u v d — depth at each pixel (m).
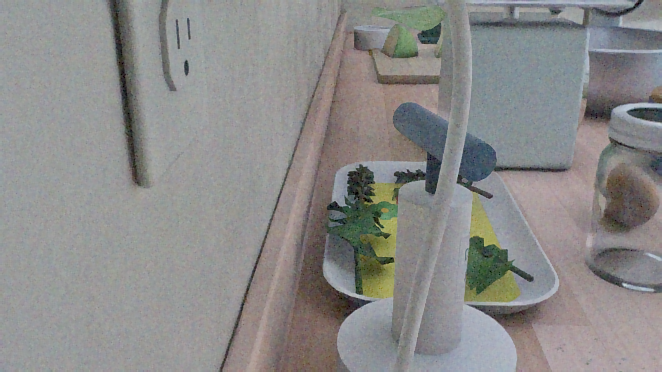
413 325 0.216
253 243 0.386
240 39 0.332
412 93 1.087
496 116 0.697
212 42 0.271
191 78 0.207
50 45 0.130
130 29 0.162
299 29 0.637
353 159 0.759
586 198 0.645
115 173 0.167
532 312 0.447
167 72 0.185
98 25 0.154
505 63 0.678
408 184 0.341
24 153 0.121
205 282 0.267
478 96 0.691
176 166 0.222
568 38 0.666
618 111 0.467
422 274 0.211
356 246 0.490
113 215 0.166
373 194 0.622
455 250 0.323
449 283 0.329
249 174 0.368
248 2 0.353
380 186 0.666
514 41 0.670
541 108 0.692
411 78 1.154
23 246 0.122
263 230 0.426
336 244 0.523
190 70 0.205
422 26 0.952
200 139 0.254
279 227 0.440
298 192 0.503
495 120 0.699
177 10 0.190
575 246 0.544
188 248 0.239
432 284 0.327
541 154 0.709
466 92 0.194
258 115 0.395
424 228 0.317
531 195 0.652
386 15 0.952
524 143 0.705
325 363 0.393
